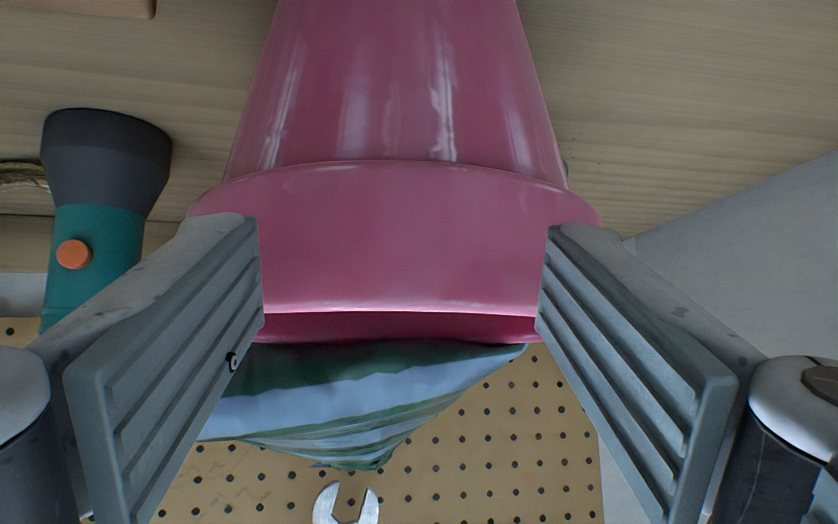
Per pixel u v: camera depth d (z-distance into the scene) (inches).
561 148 13.29
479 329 9.51
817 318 15.05
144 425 2.38
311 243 4.78
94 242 10.93
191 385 2.91
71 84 10.17
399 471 18.76
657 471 2.55
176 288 2.81
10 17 8.27
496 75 6.09
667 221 19.83
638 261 3.58
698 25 8.64
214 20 8.39
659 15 8.38
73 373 2.06
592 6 8.16
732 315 18.08
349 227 4.76
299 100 5.77
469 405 19.76
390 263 4.68
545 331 4.28
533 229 5.17
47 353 2.21
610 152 13.57
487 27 6.36
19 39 8.81
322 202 4.85
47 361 2.21
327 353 8.58
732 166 14.59
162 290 2.76
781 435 2.03
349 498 18.24
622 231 21.16
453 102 5.63
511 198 5.11
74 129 10.91
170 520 16.99
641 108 11.33
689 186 16.12
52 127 11.04
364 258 4.69
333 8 6.17
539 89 6.95
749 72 10.01
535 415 20.21
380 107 5.47
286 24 6.55
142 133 11.53
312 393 8.18
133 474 2.30
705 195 16.96
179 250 3.26
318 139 5.45
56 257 10.86
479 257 4.84
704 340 2.54
